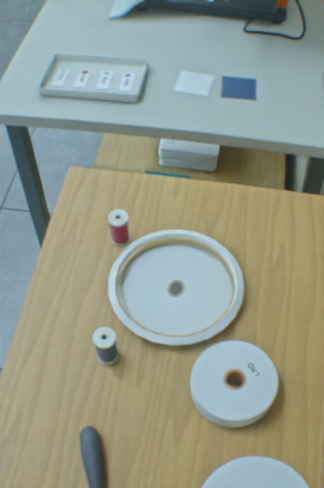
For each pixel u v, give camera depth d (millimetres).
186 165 1904
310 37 1243
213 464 651
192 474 645
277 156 1948
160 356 731
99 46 1219
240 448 662
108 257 818
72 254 821
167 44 1220
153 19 1279
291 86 1139
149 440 669
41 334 749
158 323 757
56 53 1172
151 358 730
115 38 1236
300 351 733
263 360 699
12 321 1796
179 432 674
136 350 736
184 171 1907
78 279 797
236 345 711
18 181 2130
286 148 1057
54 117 1087
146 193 884
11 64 1189
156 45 1218
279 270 804
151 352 735
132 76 1147
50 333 750
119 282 781
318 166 1108
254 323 757
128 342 743
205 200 876
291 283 792
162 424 680
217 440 668
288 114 1090
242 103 1107
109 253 821
